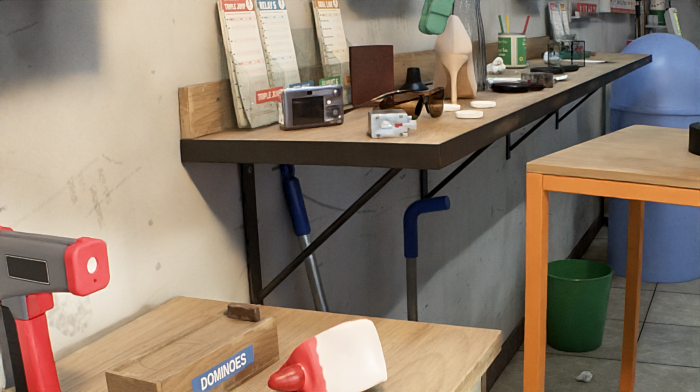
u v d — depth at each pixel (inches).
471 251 96.13
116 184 40.16
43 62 34.37
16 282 30.46
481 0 92.81
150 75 41.71
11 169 33.36
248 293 52.76
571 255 152.46
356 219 66.88
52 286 29.52
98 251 29.52
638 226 71.57
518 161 113.01
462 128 45.10
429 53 76.83
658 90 137.25
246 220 51.36
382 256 72.34
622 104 142.40
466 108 54.40
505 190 107.85
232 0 46.34
